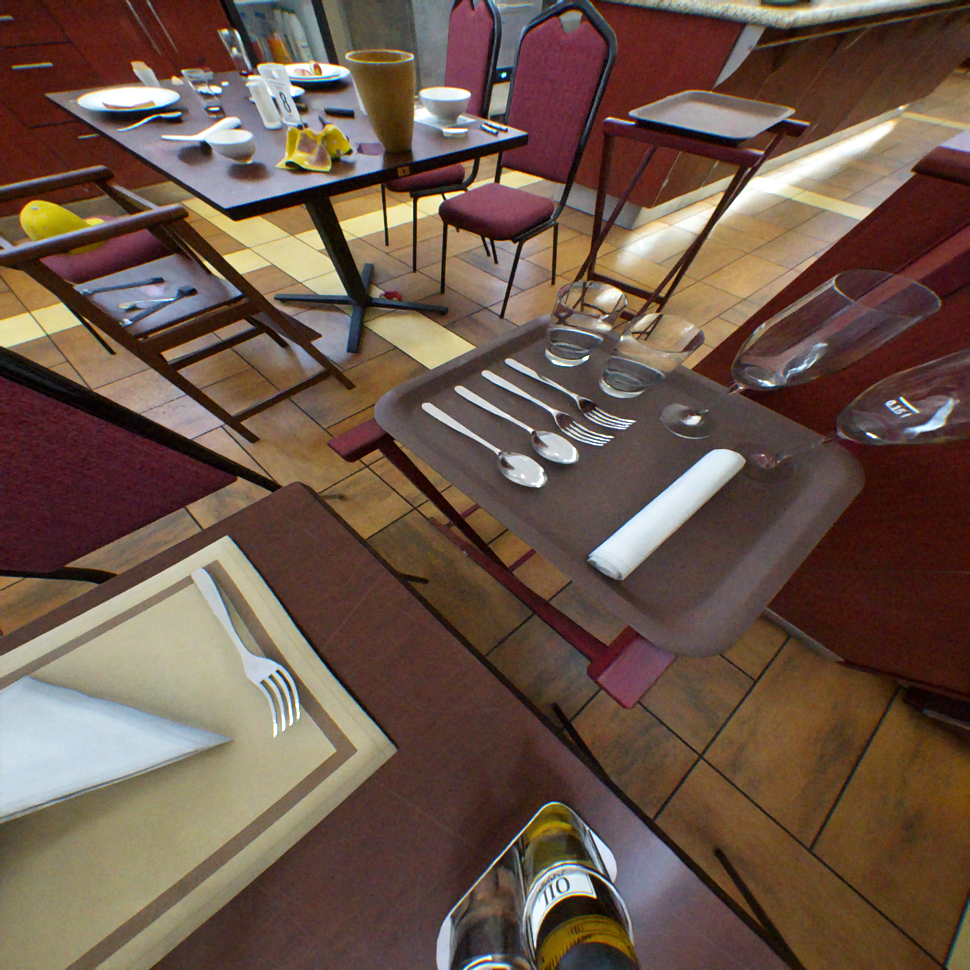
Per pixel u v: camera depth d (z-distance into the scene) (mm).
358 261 1805
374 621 279
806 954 641
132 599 279
